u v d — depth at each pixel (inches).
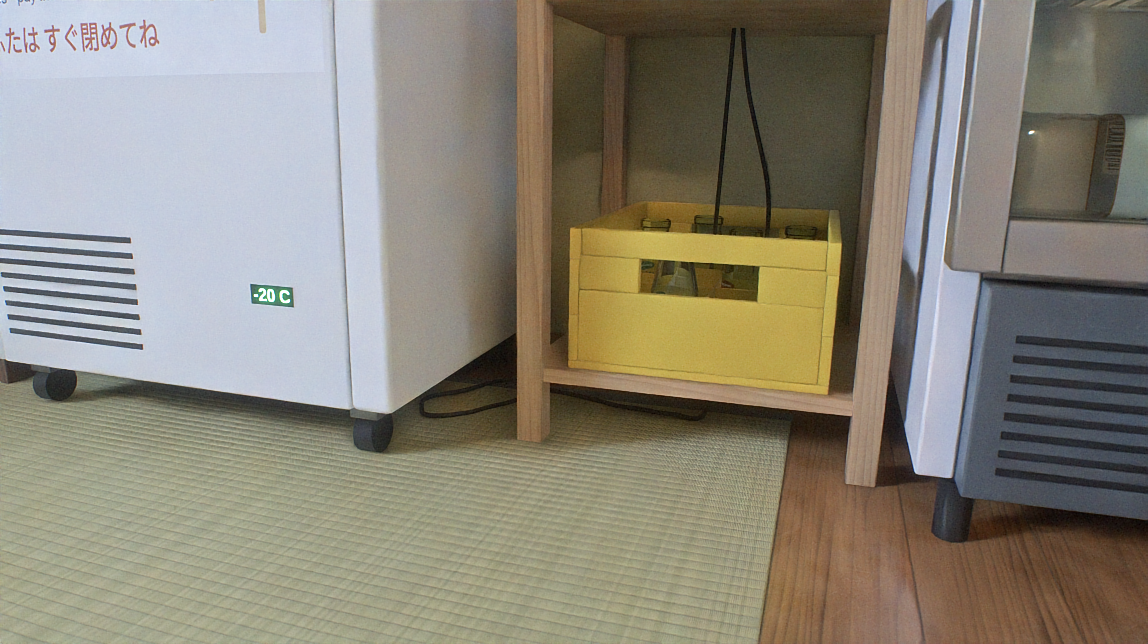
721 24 40.11
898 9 29.44
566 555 28.22
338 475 34.26
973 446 27.08
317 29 30.46
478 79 38.62
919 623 24.40
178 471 34.27
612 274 35.78
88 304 37.25
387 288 32.29
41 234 37.10
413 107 32.90
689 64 47.23
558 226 51.96
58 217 36.64
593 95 49.37
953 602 25.51
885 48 42.49
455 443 37.93
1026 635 23.78
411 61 32.40
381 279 32.12
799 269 33.33
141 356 36.94
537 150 34.90
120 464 34.82
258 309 34.27
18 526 29.21
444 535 29.44
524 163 35.21
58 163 35.92
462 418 41.15
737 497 32.82
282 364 34.53
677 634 23.86
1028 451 26.57
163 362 36.60
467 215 38.82
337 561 27.53
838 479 34.55
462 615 24.63
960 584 26.54
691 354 35.51
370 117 30.63
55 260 37.29
